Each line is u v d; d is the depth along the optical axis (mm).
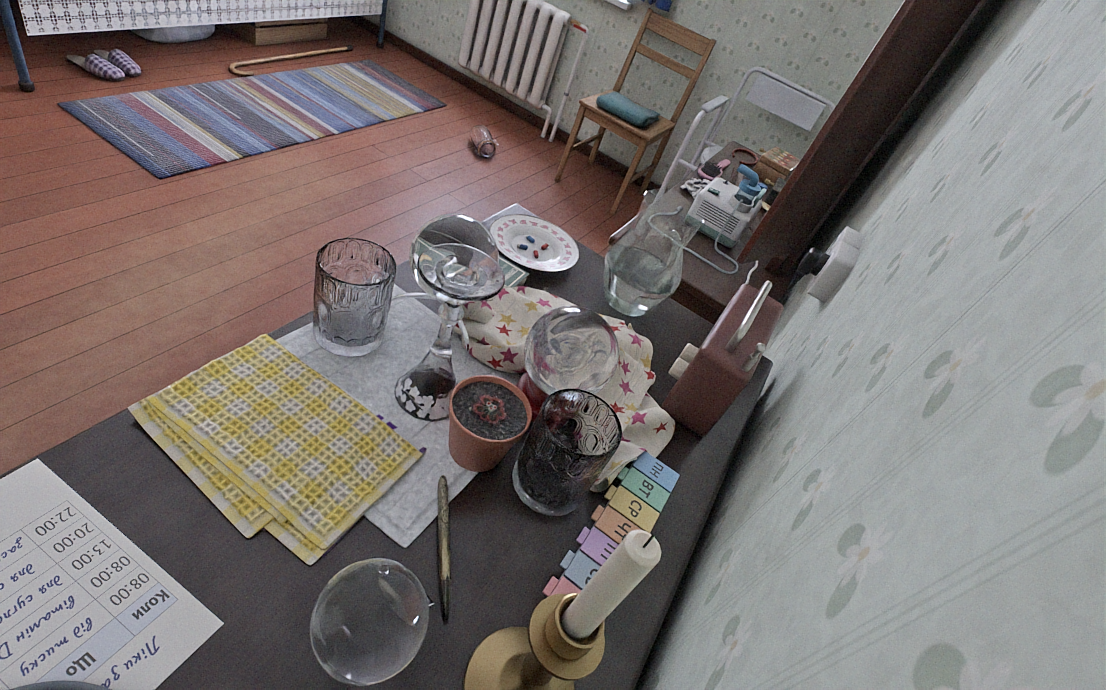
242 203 2180
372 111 3035
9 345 1487
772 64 2770
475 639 462
